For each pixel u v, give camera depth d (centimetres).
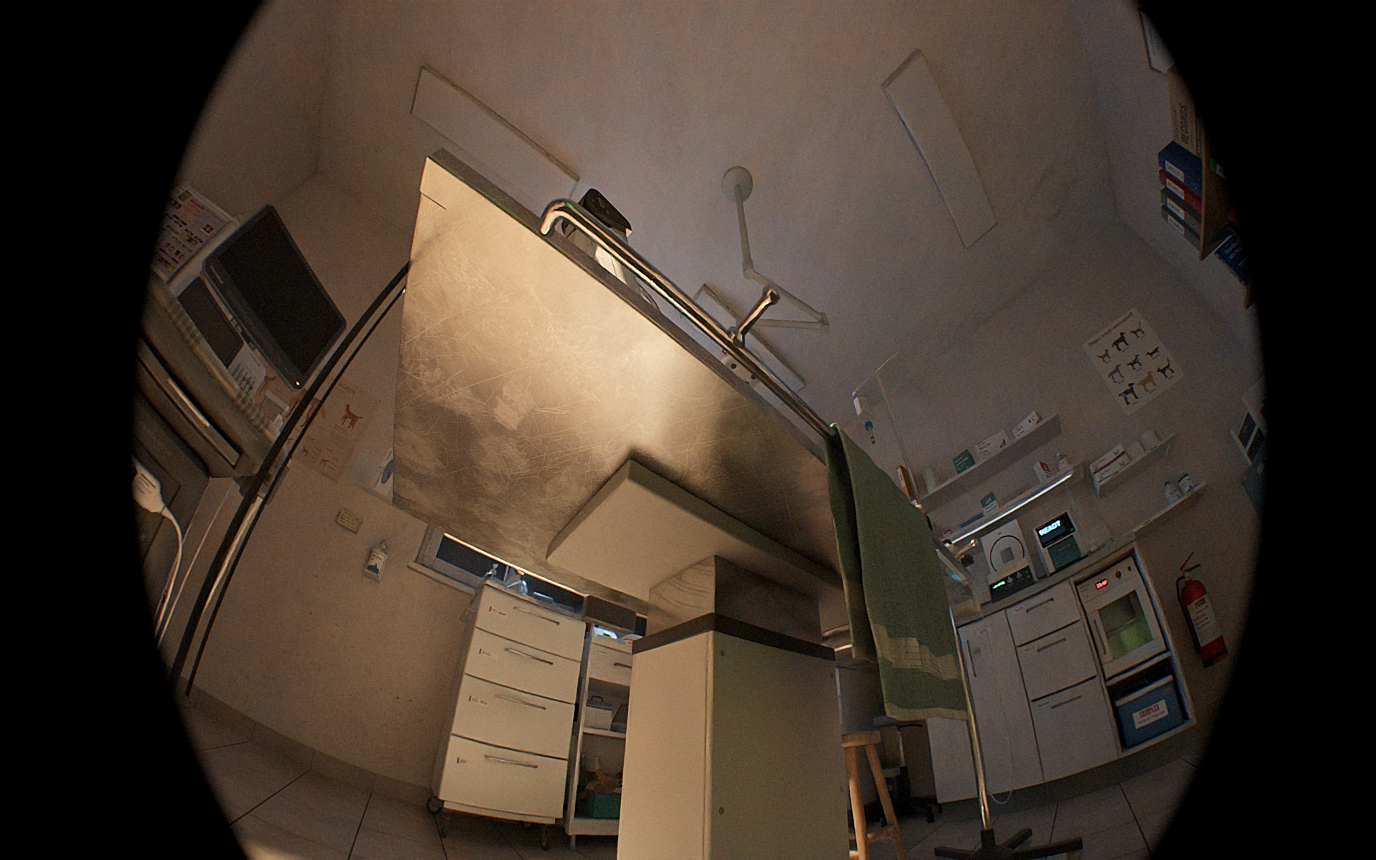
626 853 44.4
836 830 48.2
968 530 214.7
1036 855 50.7
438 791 100.0
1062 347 209.1
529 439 46.3
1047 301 227.2
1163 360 142.6
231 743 63.4
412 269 29.5
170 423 39.0
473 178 25.6
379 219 217.4
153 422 34.2
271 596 107.7
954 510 247.8
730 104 187.1
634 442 46.0
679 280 269.0
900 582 37.8
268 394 81.2
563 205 27.2
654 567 64.1
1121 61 99.9
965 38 142.6
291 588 116.2
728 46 165.4
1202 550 101.8
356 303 187.2
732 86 180.2
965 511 240.2
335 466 151.0
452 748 108.1
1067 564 143.2
